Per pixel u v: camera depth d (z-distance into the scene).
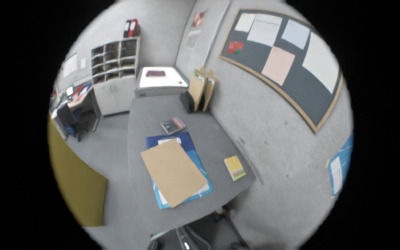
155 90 0.889
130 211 0.644
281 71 0.309
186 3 0.564
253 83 0.500
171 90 0.985
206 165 0.534
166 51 1.369
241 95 0.604
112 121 1.370
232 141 0.755
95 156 0.833
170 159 0.468
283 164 0.391
